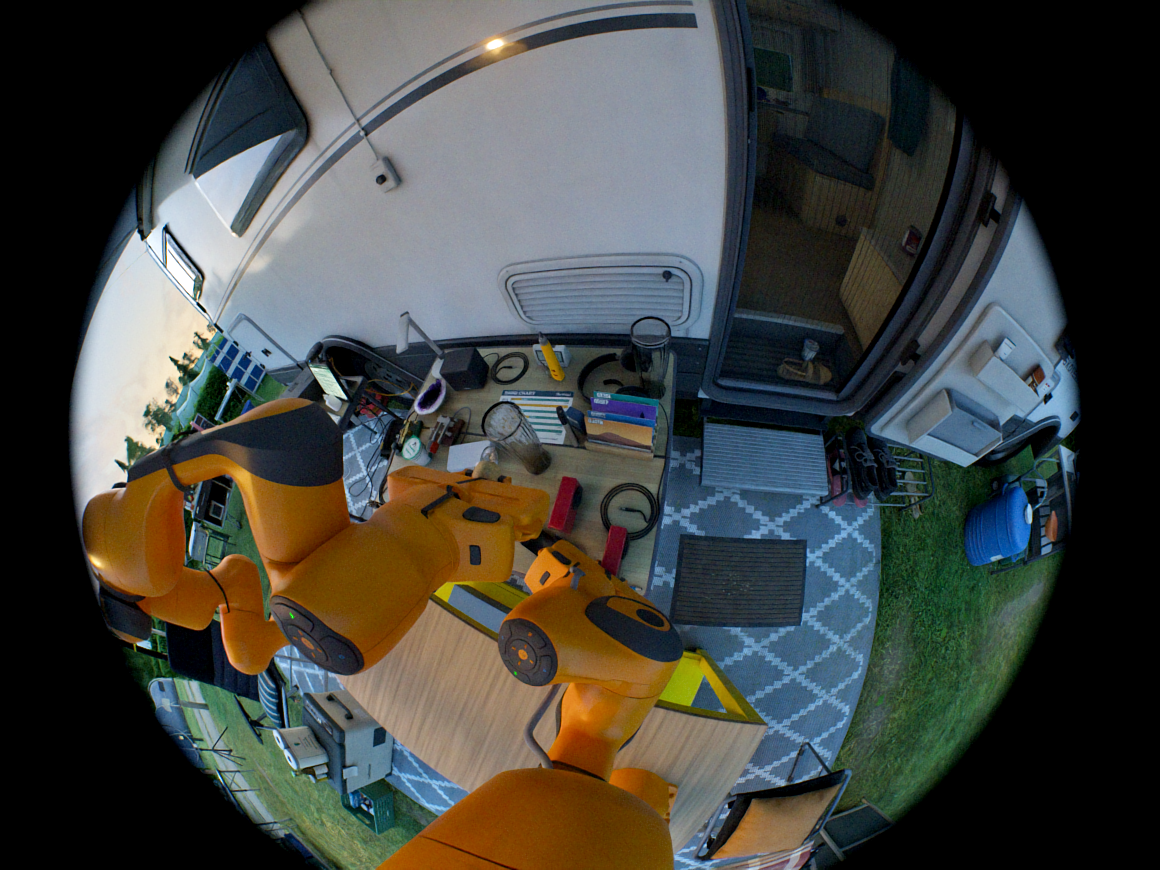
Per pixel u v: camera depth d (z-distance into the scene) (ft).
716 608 3.224
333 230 1.851
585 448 2.244
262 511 0.413
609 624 0.779
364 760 2.023
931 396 1.410
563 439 2.301
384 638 0.419
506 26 0.491
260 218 1.478
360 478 5.641
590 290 2.267
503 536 0.775
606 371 2.509
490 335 3.101
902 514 2.814
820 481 2.930
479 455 2.313
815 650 2.493
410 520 0.664
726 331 2.460
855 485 2.669
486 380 2.792
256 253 1.942
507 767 1.119
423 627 1.714
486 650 1.576
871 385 2.110
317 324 3.392
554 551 1.280
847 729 1.556
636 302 2.278
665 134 1.053
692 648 3.059
